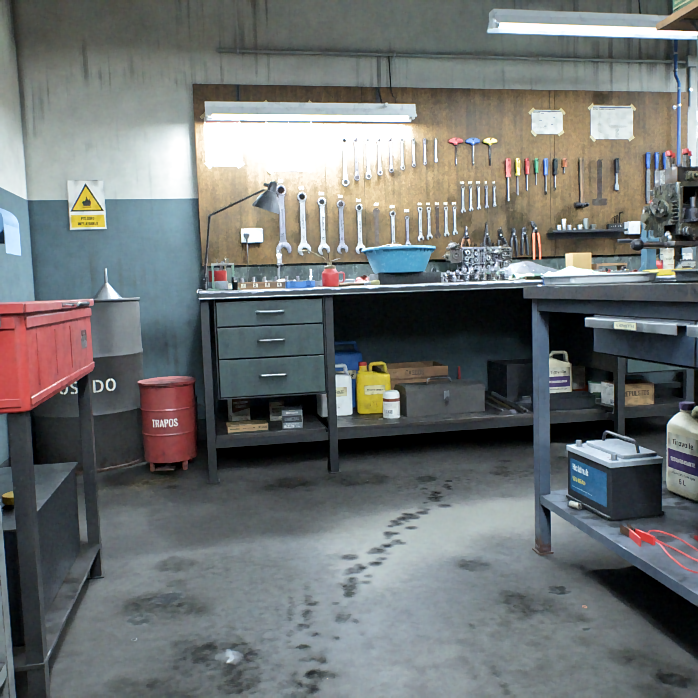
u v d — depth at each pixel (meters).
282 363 3.337
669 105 4.646
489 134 4.439
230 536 2.594
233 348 3.290
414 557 2.334
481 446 3.881
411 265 3.461
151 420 3.535
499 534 2.520
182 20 4.087
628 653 1.692
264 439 3.474
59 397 3.557
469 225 4.462
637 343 1.727
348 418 3.763
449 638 1.793
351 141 4.285
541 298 2.177
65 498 2.020
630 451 2.089
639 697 1.514
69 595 1.864
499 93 4.430
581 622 1.853
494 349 4.594
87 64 4.013
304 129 4.226
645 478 2.047
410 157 4.359
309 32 4.223
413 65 4.352
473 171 4.439
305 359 3.355
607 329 1.857
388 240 4.374
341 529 2.628
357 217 4.327
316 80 4.252
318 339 3.359
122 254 4.128
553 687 1.562
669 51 4.653
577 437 4.021
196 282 4.217
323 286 3.355
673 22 2.191
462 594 2.044
